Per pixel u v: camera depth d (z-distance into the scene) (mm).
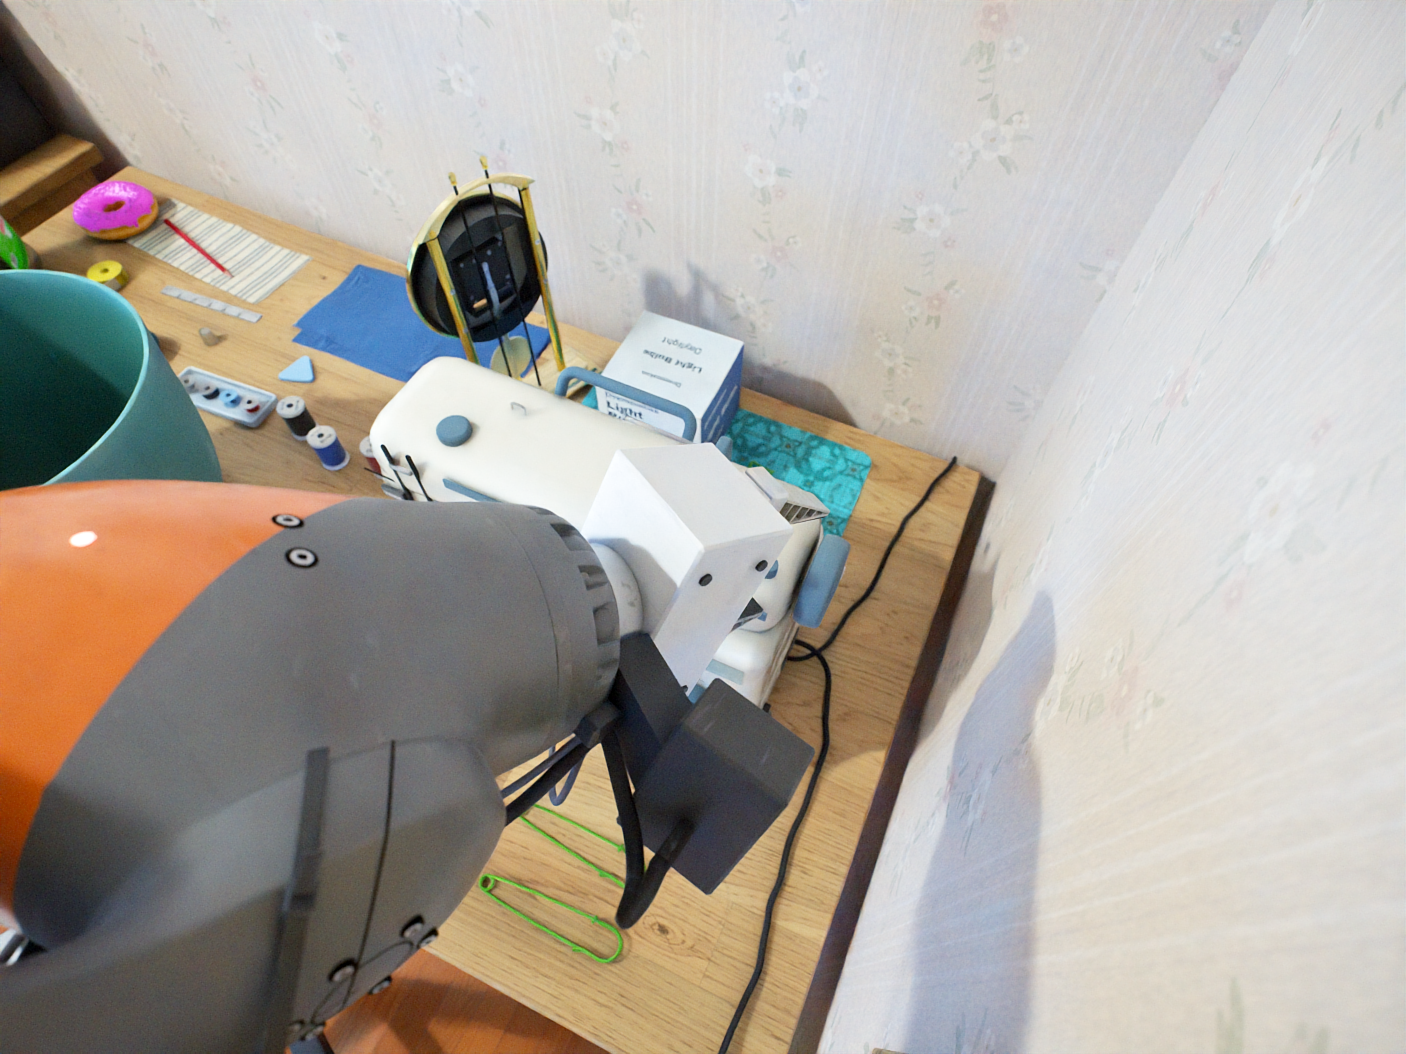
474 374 610
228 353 989
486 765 227
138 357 782
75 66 1102
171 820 169
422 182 991
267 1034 166
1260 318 319
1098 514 444
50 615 175
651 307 996
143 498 208
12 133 1136
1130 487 404
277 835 170
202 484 229
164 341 996
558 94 804
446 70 840
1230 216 421
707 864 286
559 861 687
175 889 161
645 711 288
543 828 701
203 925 156
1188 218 517
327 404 951
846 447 946
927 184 715
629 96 772
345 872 174
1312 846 168
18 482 821
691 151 791
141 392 646
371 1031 1228
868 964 575
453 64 830
